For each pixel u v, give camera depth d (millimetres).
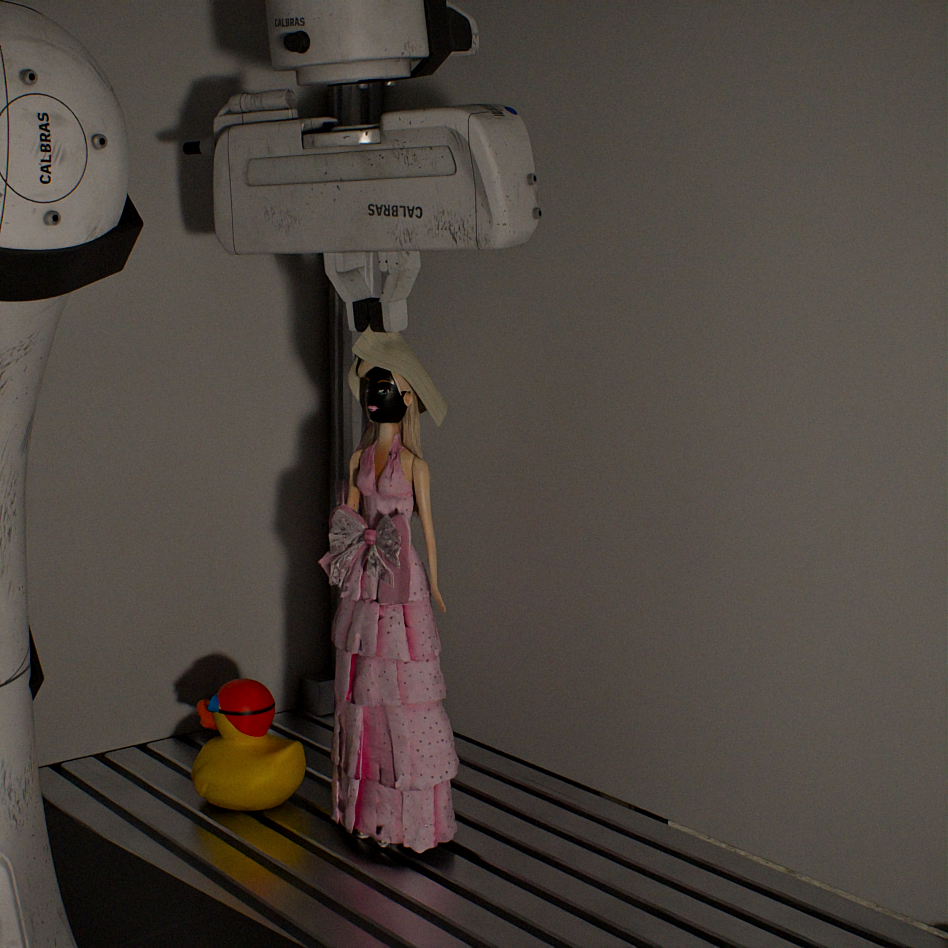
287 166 774
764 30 756
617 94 845
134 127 933
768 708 798
